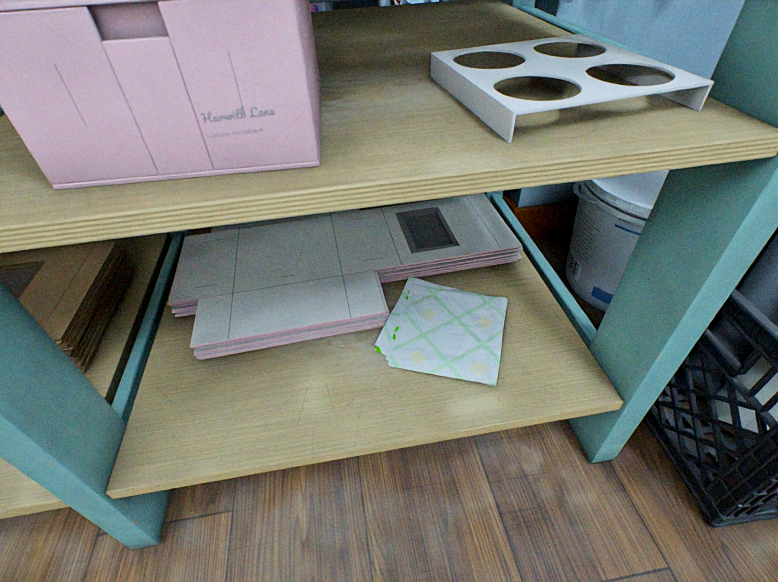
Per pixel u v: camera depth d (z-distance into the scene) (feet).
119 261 2.271
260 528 1.864
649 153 0.921
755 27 0.991
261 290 2.089
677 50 2.572
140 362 1.947
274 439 1.624
